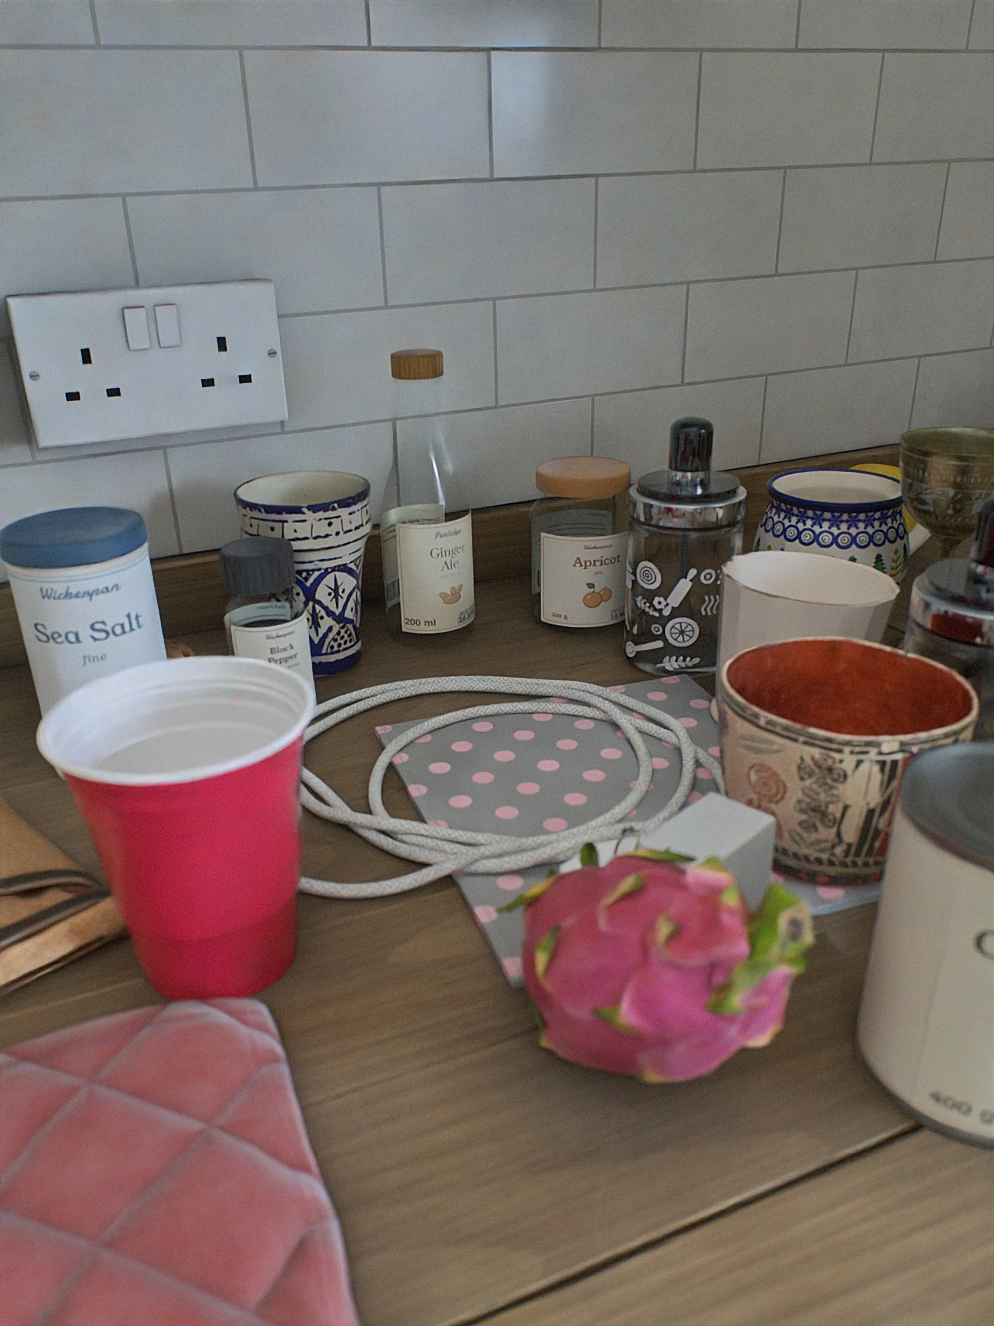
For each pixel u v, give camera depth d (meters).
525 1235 0.318
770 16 0.734
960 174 0.847
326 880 0.479
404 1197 0.331
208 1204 0.306
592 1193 0.330
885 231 0.841
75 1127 0.331
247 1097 0.345
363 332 0.712
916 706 0.479
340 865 0.489
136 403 0.640
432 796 0.532
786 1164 0.337
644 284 0.778
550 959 0.337
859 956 0.423
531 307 0.751
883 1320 0.291
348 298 0.699
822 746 0.411
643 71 0.715
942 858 0.312
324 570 0.634
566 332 0.769
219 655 0.707
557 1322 0.293
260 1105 0.343
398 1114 0.360
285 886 0.402
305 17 0.624
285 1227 0.301
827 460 0.901
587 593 0.700
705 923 0.310
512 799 0.527
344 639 0.667
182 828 0.361
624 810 0.506
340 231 0.680
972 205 0.864
